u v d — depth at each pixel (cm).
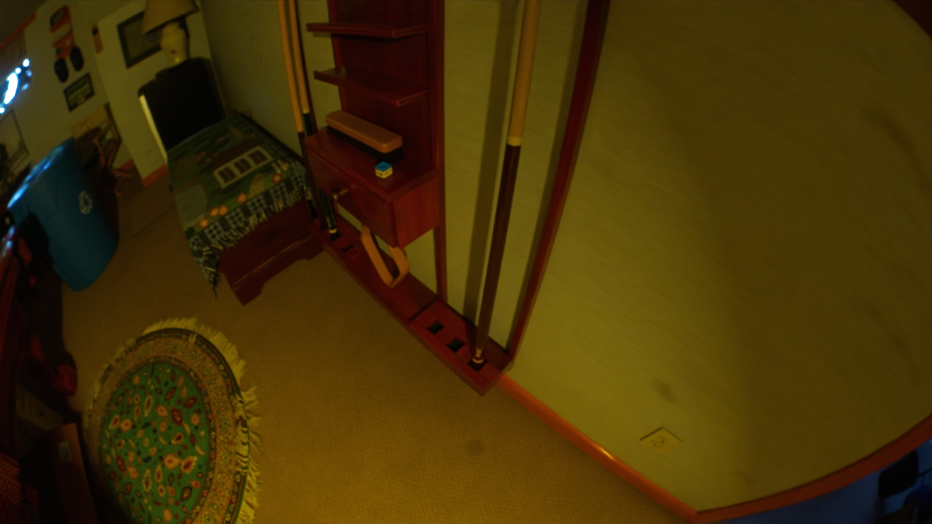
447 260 87.4
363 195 65.4
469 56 46.3
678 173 34.9
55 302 107.1
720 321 40.0
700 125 29.5
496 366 86.2
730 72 23.5
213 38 152.4
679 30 24.8
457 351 88.8
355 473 86.1
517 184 55.7
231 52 133.7
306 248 137.5
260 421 92.7
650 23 26.5
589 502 81.0
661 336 50.2
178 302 121.9
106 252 131.4
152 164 188.0
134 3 98.2
